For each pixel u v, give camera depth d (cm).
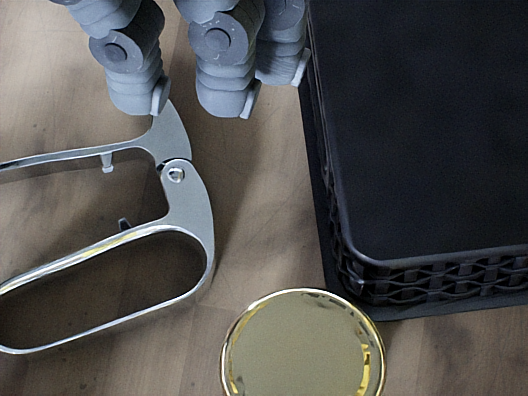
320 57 86.1
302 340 79.7
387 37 86.4
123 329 86.8
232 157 91.2
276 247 88.9
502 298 86.8
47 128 92.3
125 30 32.6
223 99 35.2
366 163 83.5
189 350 86.8
